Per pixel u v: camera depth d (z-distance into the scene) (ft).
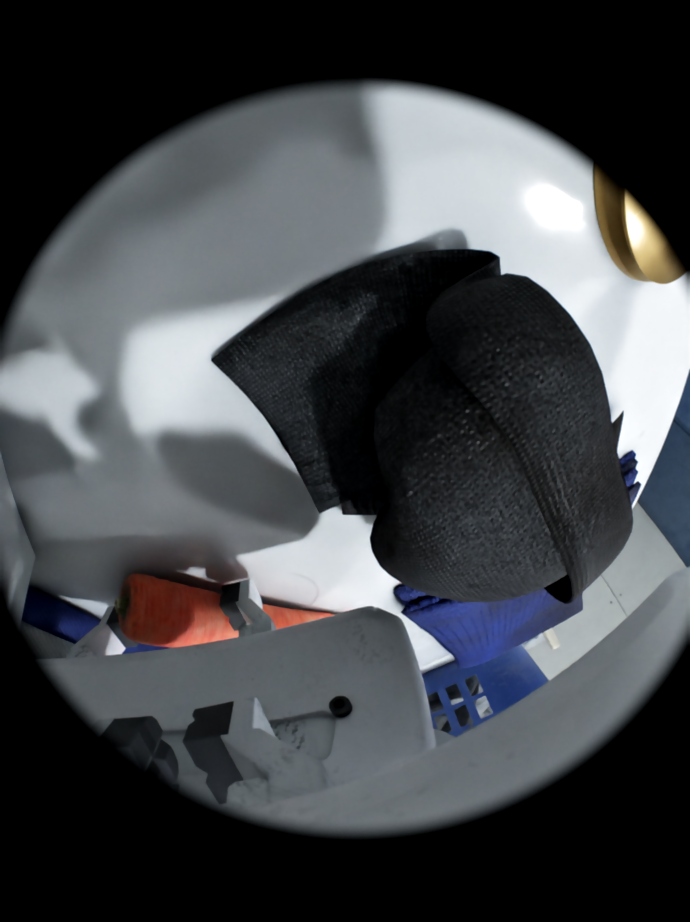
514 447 0.239
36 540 0.369
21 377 0.237
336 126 0.194
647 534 3.181
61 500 0.344
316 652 0.329
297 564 0.572
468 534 0.252
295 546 0.536
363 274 0.281
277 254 0.259
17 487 0.307
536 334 0.226
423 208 0.261
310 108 0.179
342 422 0.314
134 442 0.333
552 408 0.232
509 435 0.237
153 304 0.252
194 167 0.188
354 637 0.340
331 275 0.286
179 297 0.257
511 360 0.230
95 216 0.183
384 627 0.345
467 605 0.755
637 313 0.410
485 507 0.249
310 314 0.287
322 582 0.638
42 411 0.268
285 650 0.336
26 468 0.298
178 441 0.351
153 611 0.417
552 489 0.258
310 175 0.220
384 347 0.311
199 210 0.214
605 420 0.246
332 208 0.244
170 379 0.303
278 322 0.290
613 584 3.062
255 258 0.256
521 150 0.229
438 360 0.263
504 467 0.245
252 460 0.400
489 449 0.240
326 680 0.294
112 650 0.432
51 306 0.212
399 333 0.315
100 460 0.331
